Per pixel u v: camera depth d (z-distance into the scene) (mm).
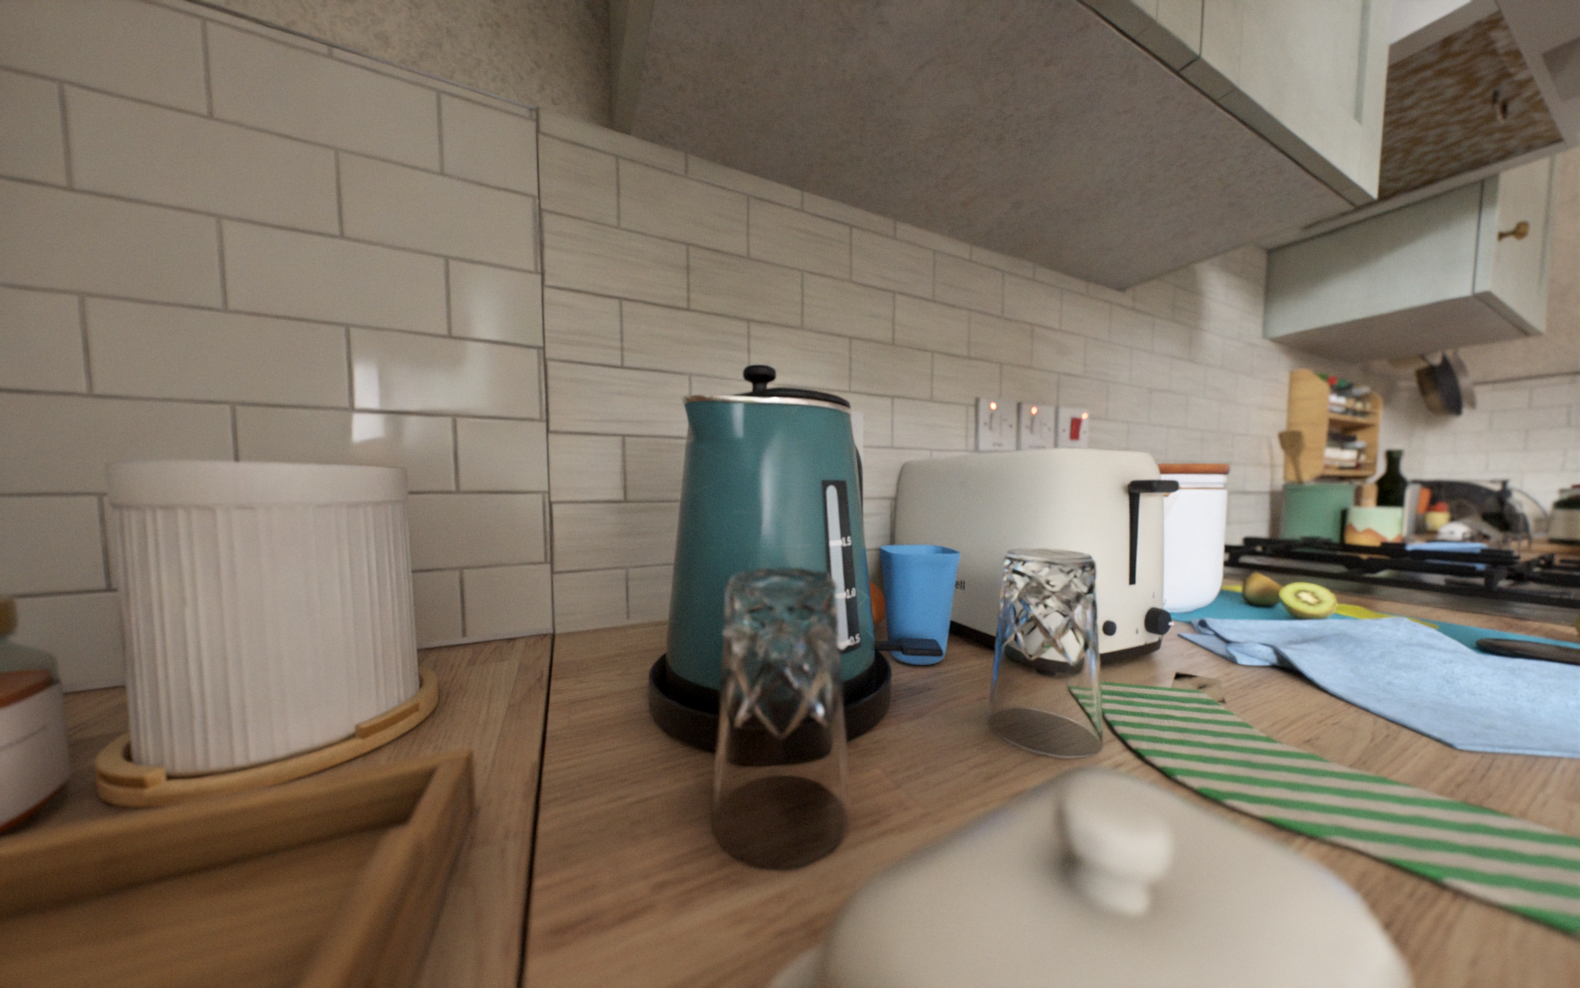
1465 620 543
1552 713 306
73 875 164
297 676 253
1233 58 436
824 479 293
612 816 220
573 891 179
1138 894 108
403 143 421
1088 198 613
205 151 369
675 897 176
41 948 148
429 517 445
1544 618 533
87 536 353
